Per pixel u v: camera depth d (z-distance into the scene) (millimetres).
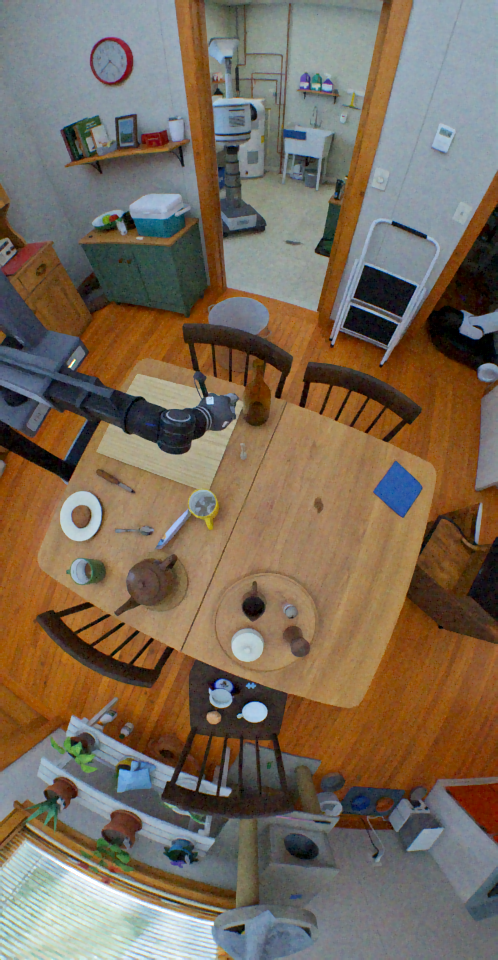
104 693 1389
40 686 1375
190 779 934
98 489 941
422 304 1445
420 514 906
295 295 2112
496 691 1301
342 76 1258
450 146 539
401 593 841
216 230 1538
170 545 893
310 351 1955
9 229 1106
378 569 864
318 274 2194
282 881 481
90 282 2102
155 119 772
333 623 825
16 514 1676
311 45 952
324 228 2263
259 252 2285
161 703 1384
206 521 825
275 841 654
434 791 1083
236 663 767
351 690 764
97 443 985
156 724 1344
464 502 1664
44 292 1462
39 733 1067
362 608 834
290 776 1215
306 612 809
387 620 821
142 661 1453
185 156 1003
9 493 1715
